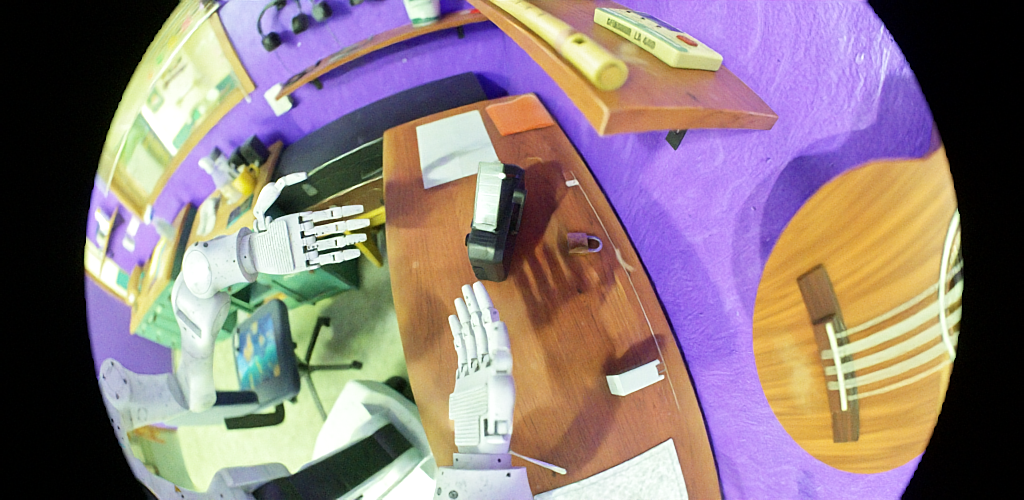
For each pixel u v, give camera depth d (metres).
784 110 0.131
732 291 0.281
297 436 0.971
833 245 0.079
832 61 0.053
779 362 0.129
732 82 0.151
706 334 0.352
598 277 0.457
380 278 1.321
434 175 0.548
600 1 0.236
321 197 0.770
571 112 0.557
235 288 0.780
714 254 0.300
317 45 0.498
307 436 0.979
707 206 0.288
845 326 0.073
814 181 0.130
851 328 0.069
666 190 0.359
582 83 0.128
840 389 0.069
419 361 0.407
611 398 0.382
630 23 0.149
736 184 0.229
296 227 0.269
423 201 0.523
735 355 0.292
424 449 0.761
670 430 0.356
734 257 0.266
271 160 0.667
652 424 0.362
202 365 0.211
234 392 0.407
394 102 0.769
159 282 0.399
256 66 0.405
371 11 0.488
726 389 0.316
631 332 0.421
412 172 0.555
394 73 0.754
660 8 0.191
